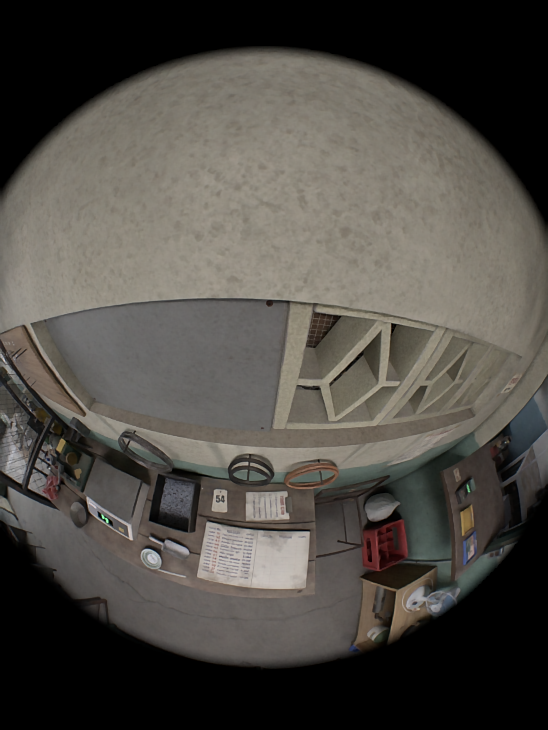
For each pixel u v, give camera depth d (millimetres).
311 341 371
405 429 371
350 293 138
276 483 638
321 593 482
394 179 65
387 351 238
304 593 240
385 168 60
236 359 244
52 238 75
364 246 109
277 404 323
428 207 70
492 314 112
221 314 199
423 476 800
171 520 460
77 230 83
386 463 532
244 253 122
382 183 71
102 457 553
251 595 240
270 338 219
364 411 389
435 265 104
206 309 195
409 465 675
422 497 714
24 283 94
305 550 395
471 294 108
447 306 127
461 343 226
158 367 263
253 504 560
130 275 129
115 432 439
